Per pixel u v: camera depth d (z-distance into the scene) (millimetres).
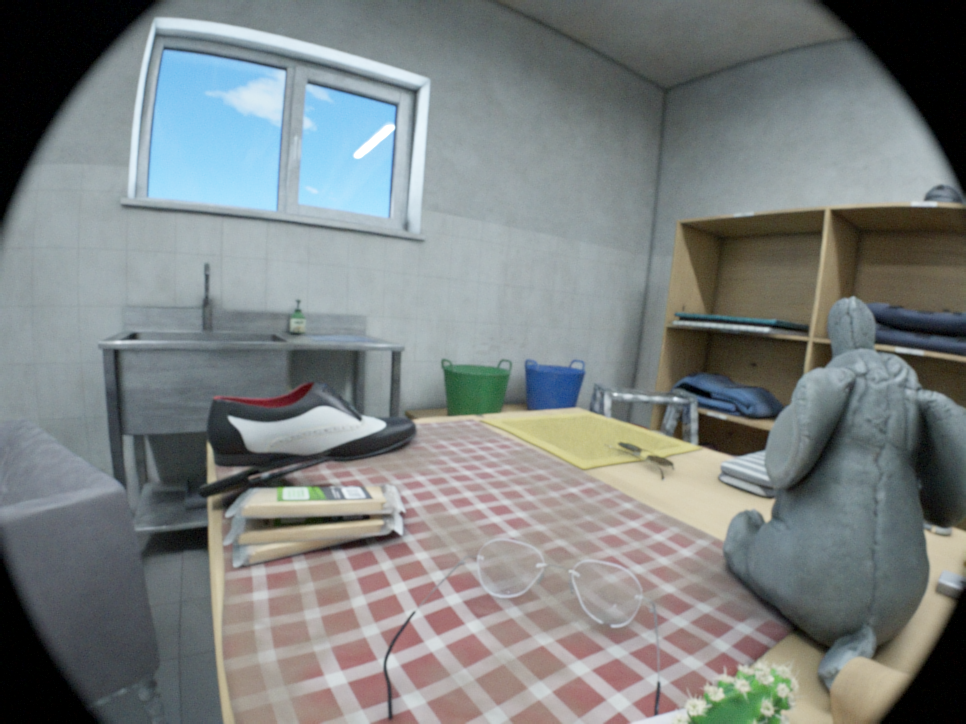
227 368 1606
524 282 2924
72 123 1519
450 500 516
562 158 2897
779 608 318
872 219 2005
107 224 1704
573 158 2945
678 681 263
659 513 519
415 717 229
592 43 2780
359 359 2381
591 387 3451
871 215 1944
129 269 1788
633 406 3728
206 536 1884
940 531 470
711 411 2620
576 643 297
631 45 2747
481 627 308
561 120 2835
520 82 2622
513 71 2582
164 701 1023
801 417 289
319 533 380
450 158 2487
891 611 254
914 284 2051
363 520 402
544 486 580
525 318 2985
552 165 2866
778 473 328
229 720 211
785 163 2593
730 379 2840
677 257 2768
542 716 235
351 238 2288
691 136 3140
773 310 2729
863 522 273
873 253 2216
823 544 283
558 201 2946
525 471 630
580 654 287
